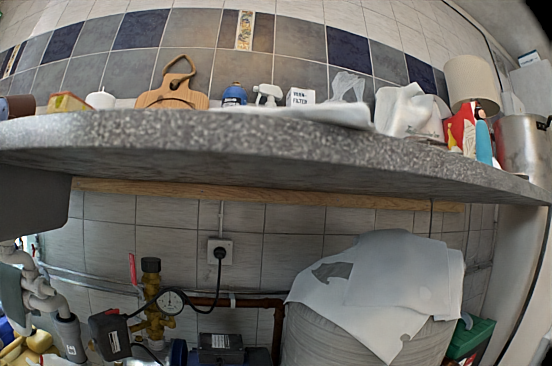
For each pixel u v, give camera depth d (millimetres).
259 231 794
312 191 794
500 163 542
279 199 777
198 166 271
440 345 299
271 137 178
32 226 382
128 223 732
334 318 356
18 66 621
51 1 627
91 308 702
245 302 690
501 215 760
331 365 345
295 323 437
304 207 816
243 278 787
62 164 286
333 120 180
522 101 1059
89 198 709
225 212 779
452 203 900
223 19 775
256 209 793
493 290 709
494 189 229
